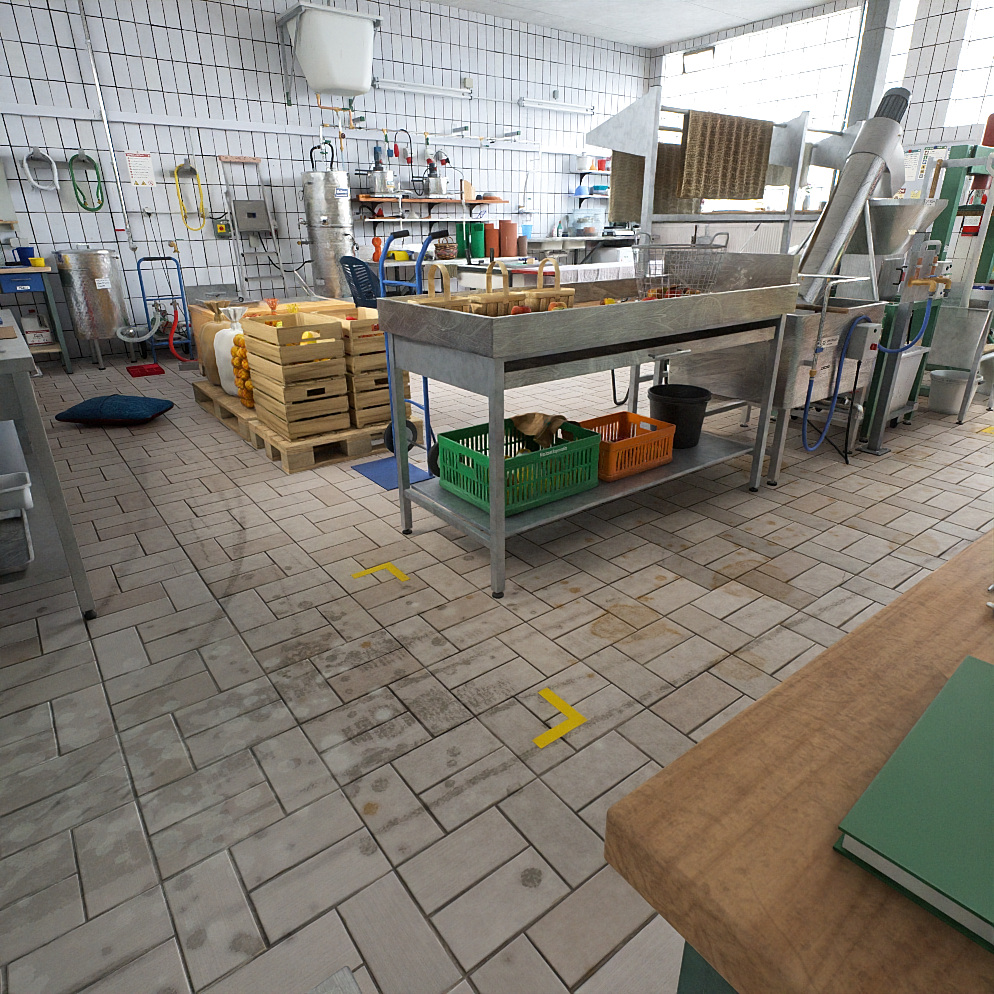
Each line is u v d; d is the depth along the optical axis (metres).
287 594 2.226
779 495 2.993
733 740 0.401
